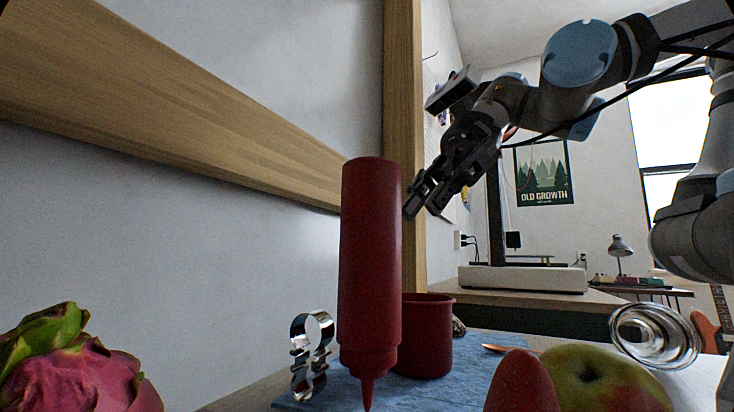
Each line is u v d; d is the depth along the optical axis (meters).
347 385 0.277
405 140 0.689
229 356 0.306
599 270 2.103
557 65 0.280
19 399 0.091
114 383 0.118
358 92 0.628
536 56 2.557
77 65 0.177
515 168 2.483
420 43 0.793
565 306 0.644
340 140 0.545
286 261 0.394
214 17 0.315
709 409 0.241
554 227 2.279
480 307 0.724
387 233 0.226
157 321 0.246
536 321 0.664
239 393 0.264
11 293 0.174
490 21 2.204
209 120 0.256
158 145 0.217
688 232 0.278
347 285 0.222
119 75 0.197
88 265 0.208
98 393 0.108
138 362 0.146
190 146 0.239
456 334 0.439
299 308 0.412
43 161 0.191
